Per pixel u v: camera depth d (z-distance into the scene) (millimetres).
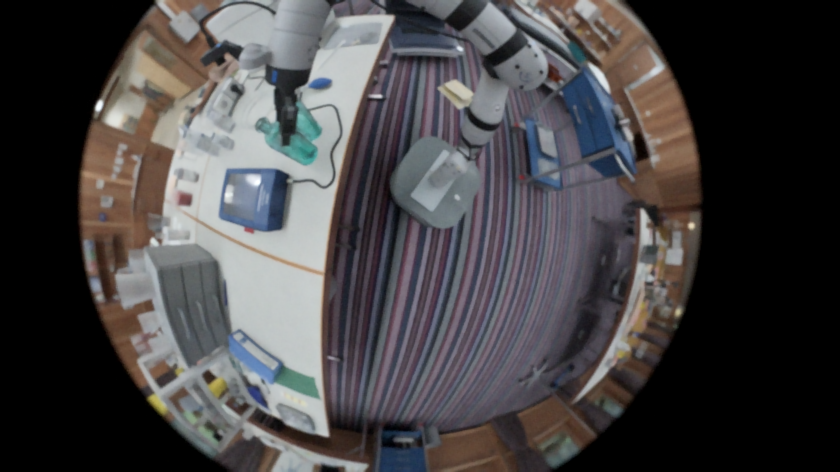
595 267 1019
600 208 1097
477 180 847
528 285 1054
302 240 392
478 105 283
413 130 1194
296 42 111
